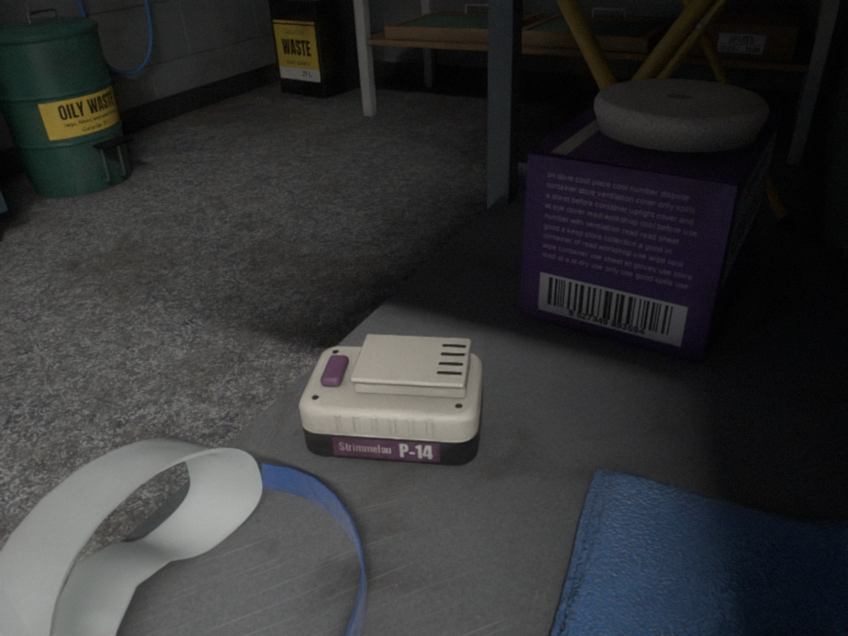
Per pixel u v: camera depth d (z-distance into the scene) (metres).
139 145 2.423
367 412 0.418
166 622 0.344
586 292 0.542
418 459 0.430
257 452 0.453
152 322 1.346
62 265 1.590
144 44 2.543
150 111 2.632
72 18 1.898
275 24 2.876
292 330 1.300
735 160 0.479
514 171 0.799
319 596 0.355
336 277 1.480
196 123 2.648
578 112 2.562
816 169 1.927
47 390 1.162
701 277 0.484
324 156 2.215
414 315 0.597
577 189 0.504
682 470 0.423
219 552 0.382
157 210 1.867
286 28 2.849
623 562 0.356
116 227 1.775
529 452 0.443
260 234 1.696
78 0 2.204
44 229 1.786
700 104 0.502
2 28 1.791
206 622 0.343
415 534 0.388
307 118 2.637
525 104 2.692
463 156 2.159
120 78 2.485
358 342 0.563
